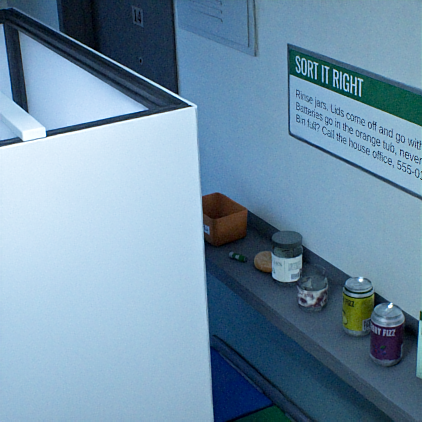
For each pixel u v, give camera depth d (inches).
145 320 62.31
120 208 58.43
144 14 118.60
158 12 114.85
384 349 72.12
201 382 66.56
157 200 59.55
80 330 60.09
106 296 60.17
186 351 64.92
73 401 61.74
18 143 53.85
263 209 94.91
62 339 59.66
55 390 60.74
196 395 66.75
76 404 61.94
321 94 80.47
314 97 81.53
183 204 60.61
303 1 79.87
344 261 83.94
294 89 84.06
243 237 95.06
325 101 80.19
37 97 89.48
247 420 97.73
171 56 104.42
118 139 56.70
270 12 84.91
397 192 74.68
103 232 58.43
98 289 59.69
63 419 61.84
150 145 57.92
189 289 63.20
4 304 56.78
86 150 55.91
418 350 70.57
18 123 55.20
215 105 98.75
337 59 77.55
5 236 55.27
